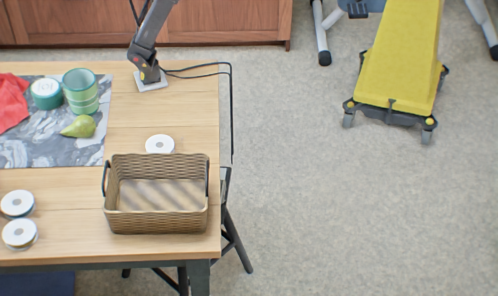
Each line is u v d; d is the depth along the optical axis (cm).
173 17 328.8
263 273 267.1
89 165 201.0
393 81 299.3
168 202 192.1
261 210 285.7
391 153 305.0
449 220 282.7
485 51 346.1
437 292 262.3
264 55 345.3
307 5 369.8
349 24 359.9
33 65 227.7
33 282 264.4
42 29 331.8
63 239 185.5
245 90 329.9
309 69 338.9
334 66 340.2
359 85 309.6
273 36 337.2
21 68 226.8
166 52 346.7
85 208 191.8
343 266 269.1
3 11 323.7
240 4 324.8
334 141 309.5
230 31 334.9
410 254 272.6
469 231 279.5
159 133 209.2
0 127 209.7
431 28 279.7
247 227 280.5
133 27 332.2
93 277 266.5
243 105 323.6
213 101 217.6
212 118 213.0
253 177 296.7
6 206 189.3
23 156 203.2
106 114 213.7
